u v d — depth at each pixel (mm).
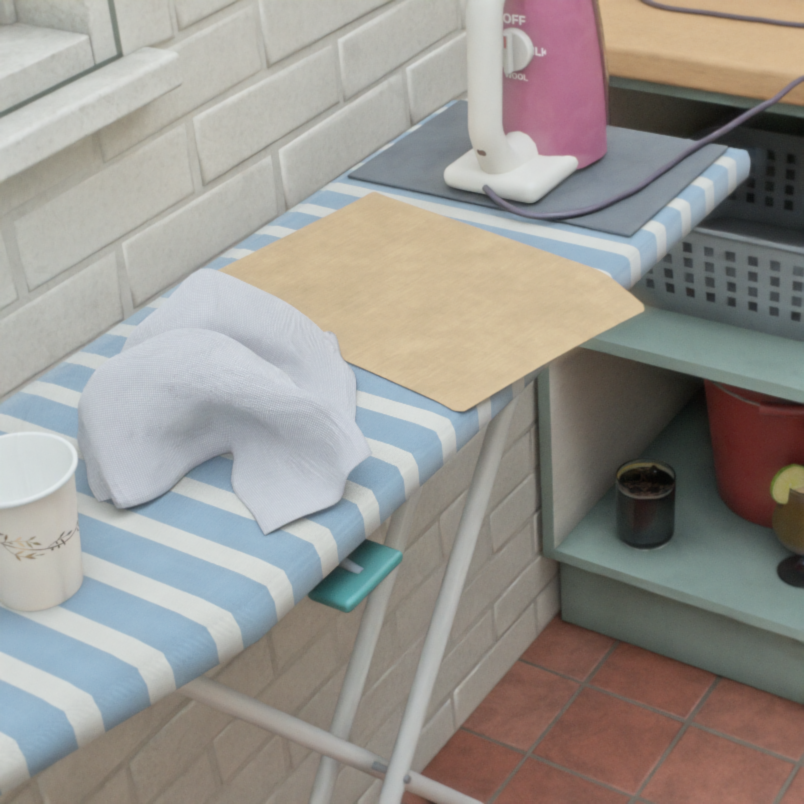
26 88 1248
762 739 2133
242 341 1162
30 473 1047
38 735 942
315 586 1077
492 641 2210
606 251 1385
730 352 1958
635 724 2172
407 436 1167
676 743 2138
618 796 2066
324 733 1459
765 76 1689
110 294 1391
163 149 1401
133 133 1363
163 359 1098
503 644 2241
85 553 1076
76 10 1287
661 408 2435
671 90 1782
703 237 1960
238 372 1096
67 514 1006
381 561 1143
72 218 1328
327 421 1101
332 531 1085
